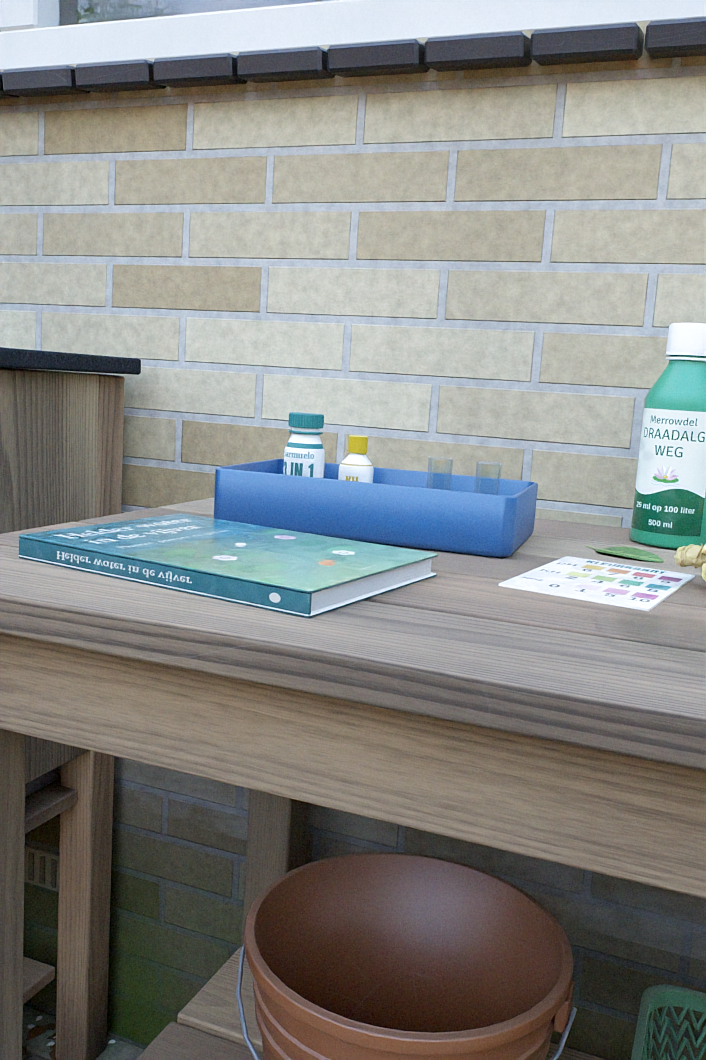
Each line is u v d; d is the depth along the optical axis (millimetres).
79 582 577
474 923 905
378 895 926
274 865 1108
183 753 551
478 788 485
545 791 472
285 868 1104
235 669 485
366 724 505
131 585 578
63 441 1091
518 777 477
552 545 836
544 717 427
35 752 1108
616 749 417
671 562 787
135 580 586
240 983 801
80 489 1129
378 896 926
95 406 1137
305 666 469
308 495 791
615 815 461
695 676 461
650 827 455
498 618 555
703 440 839
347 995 921
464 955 909
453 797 491
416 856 927
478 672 445
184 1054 951
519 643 501
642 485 868
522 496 776
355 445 888
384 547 675
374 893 926
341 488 782
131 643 507
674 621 575
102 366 1106
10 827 645
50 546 620
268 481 801
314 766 520
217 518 821
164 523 718
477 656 472
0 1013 658
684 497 846
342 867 914
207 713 542
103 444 1157
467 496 750
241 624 503
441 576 666
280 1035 728
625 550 816
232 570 562
